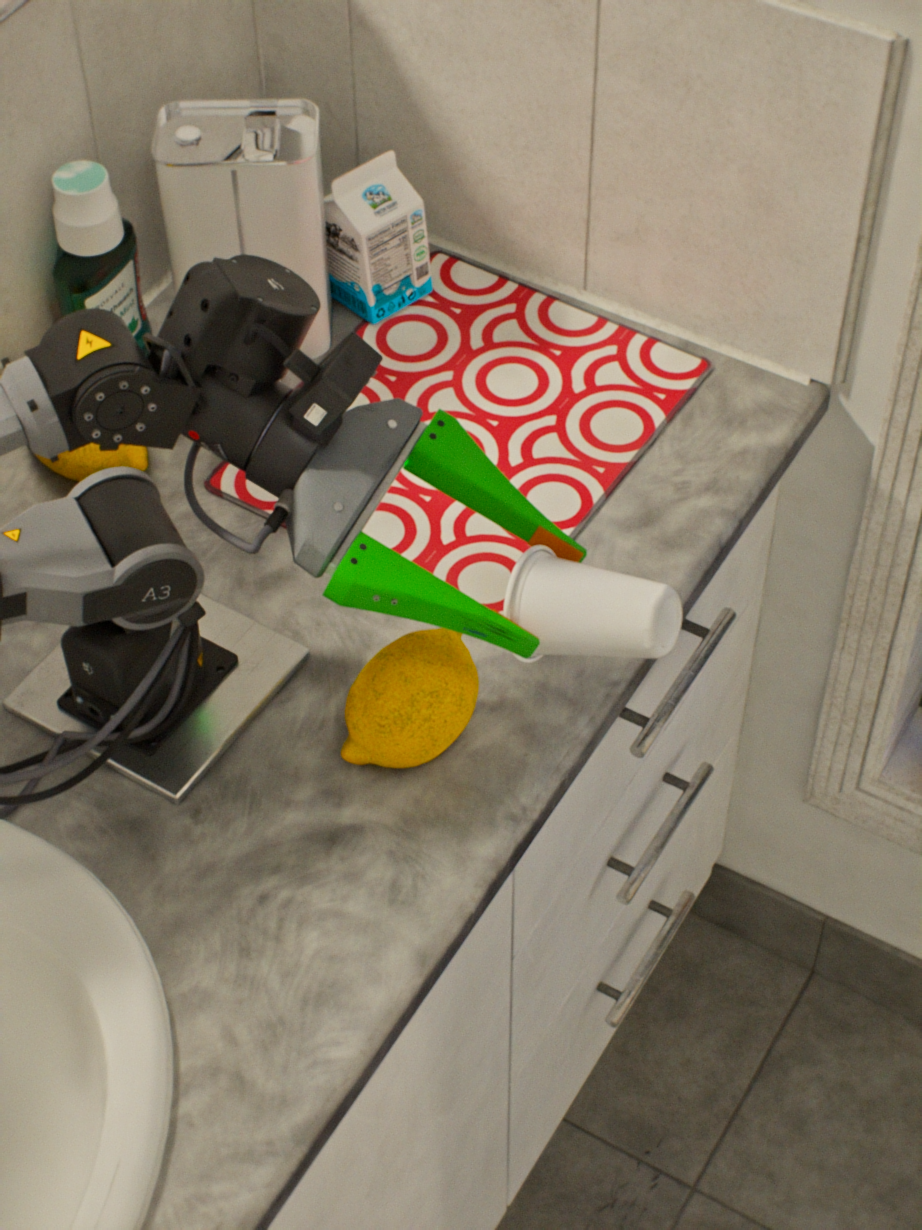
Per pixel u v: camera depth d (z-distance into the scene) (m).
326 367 1.105
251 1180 1.108
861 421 1.527
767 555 1.678
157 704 1.290
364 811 1.266
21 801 1.170
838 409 1.531
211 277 1.114
